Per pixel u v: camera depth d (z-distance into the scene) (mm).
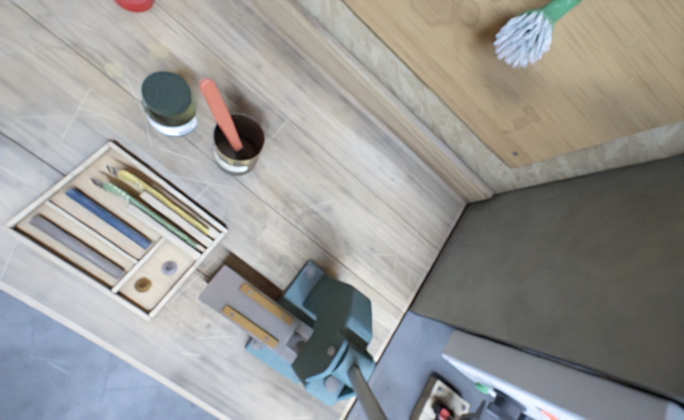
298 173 585
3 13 469
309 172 593
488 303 474
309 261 553
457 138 600
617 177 448
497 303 460
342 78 627
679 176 384
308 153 598
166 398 1205
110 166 454
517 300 437
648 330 305
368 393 276
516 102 449
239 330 509
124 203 476
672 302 306
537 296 417
